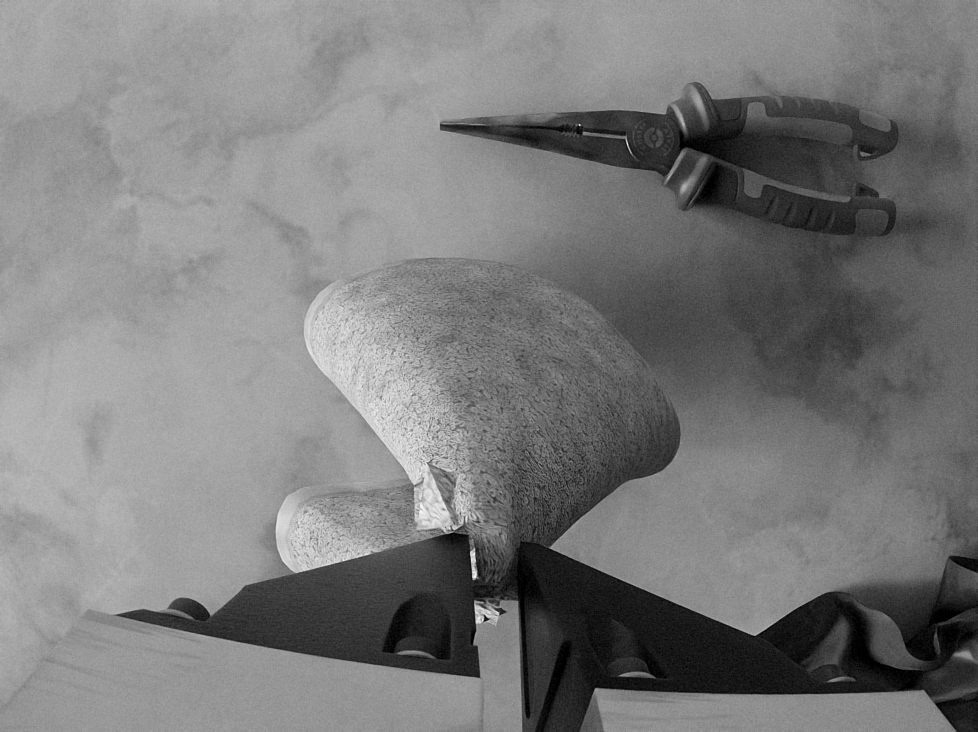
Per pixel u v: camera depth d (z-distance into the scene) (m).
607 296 0.269
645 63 0.256
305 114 0.256
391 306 0.188
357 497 0.174
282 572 0.282
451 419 0.130
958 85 0.257
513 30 0.253
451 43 0.254
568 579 0.093
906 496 0.283
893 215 0.241
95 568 0.281
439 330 0.168
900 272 0.269
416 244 0.265
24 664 0.289
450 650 0.061
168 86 0.253
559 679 0.069
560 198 0.263
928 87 0.257
